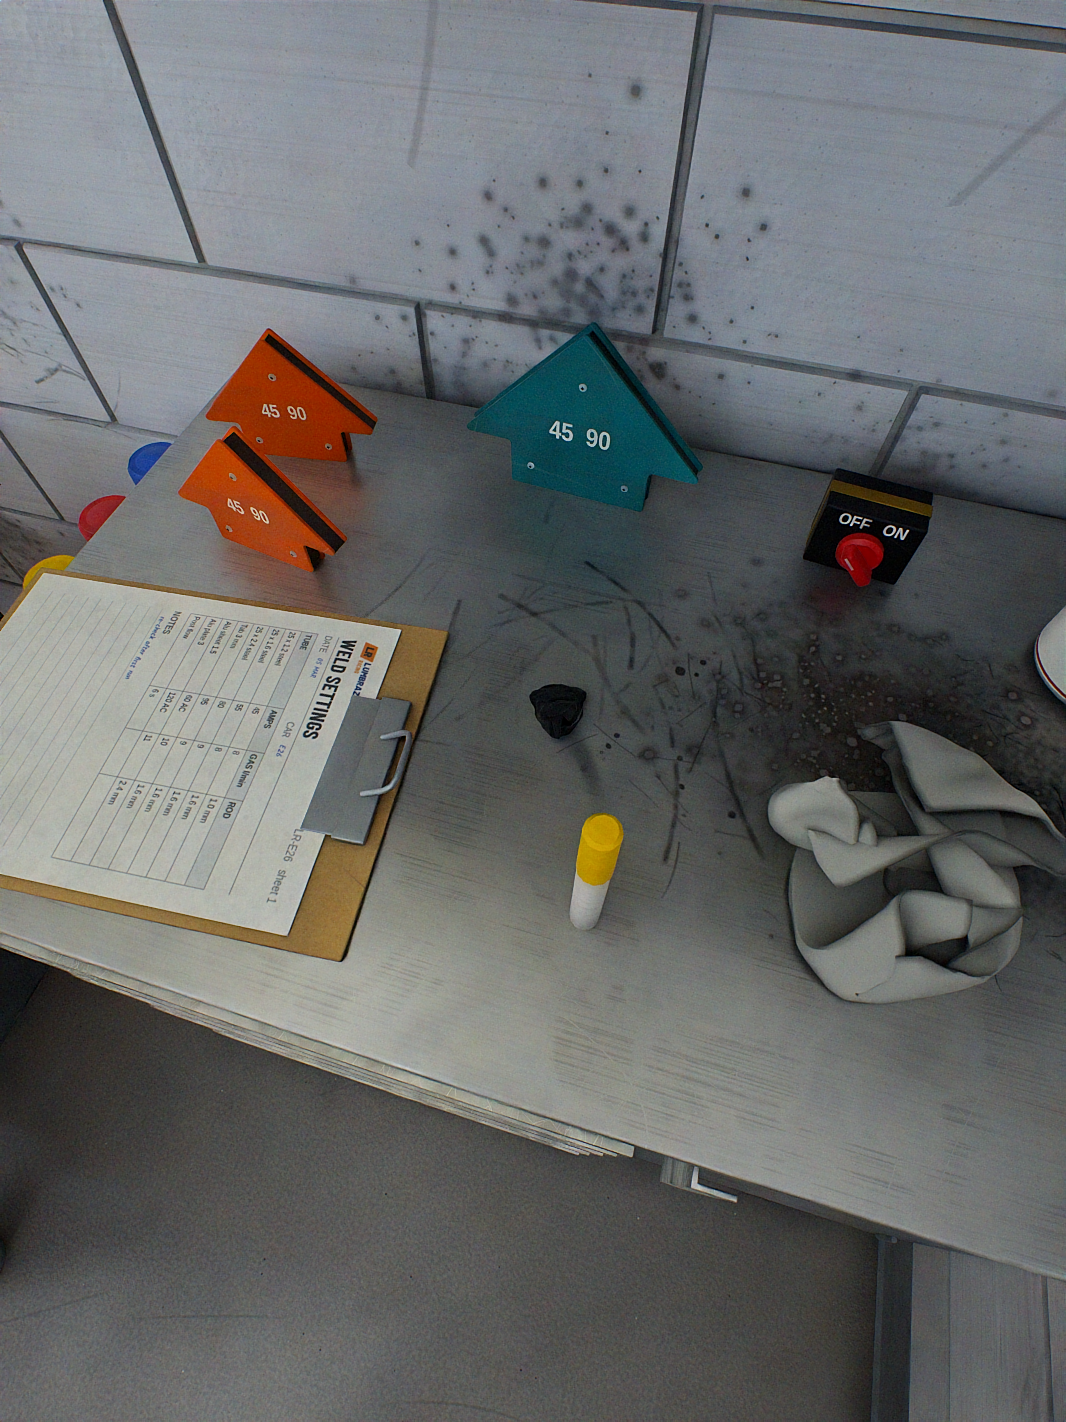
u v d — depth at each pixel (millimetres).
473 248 540
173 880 405
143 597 516
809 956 377
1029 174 412
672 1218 1075
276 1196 1087
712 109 430
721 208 472
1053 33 366
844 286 490
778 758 454
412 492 583
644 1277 1037
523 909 402
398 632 500
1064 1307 684
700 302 526
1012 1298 758
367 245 560
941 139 410
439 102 466
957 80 388
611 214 494
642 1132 345
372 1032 368
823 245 473
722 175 456
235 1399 962
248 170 537
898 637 506
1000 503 589
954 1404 803
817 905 396
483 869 415
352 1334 1000
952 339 497
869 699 477
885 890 403
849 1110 349
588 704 475
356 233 555
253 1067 1183
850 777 447
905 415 558
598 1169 1109
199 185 557
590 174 477
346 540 511
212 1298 1020
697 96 432
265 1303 1018
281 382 545
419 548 550
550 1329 1005
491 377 628
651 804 437
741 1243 1058
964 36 375
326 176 525
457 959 388
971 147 409
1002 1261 318
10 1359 980
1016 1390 716
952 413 540
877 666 492
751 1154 340
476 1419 953
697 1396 966
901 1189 332
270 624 503
